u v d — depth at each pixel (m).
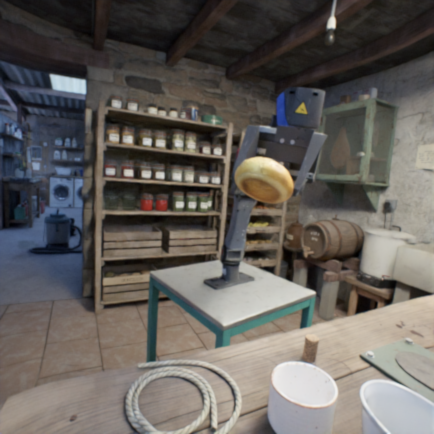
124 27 2.054
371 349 0.529
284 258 3.458
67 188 7.770
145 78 2.442
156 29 2.062
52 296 2.444
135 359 1.712
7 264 3.107
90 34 2.193
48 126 7.882
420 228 2.167
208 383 0.416
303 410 0.299
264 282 1.001
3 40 1.984
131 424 0.333
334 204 2.960
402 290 1.840
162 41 2.258
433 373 0.465
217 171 2.816
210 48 2.335
